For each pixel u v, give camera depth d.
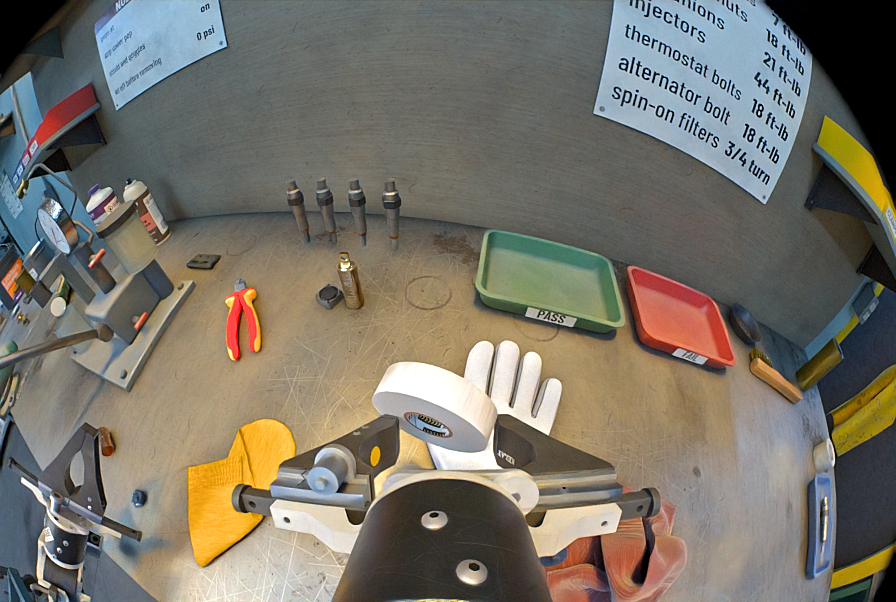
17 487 0.960
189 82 0.301
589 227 0.453
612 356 0.382
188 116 0.369
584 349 0.388
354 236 0.515
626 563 0.211
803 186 0.151
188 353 0.400
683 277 0.451
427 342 0.397
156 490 0.296
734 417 0.324
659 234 0.405
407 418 0.187
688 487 0.284
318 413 0.351
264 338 0.407
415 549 0.058
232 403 0.358
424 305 0.428
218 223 0.584
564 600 0.238
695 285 0.451
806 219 0.188
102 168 0.449
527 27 0.209
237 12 0.195
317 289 0.450
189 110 0.357
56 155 0.329
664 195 0.344
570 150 0.351
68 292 0.521
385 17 0.230
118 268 0.382
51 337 0.455
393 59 0.290
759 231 0.284
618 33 0.165
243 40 0.248
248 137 0.424
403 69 0.303
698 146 0.245
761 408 0.326
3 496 0.865
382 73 0.312
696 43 0.109
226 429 0.341
